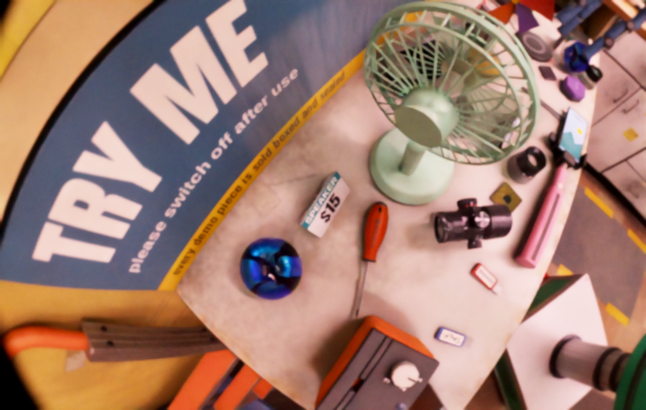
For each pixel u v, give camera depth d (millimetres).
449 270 325
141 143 154
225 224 325
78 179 108
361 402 192
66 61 67
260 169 346
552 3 259
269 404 881
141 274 213
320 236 327
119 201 154
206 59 169
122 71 109
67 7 50
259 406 784
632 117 876
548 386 694
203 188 257
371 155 360
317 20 254
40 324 86
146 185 178
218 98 207
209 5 139
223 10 153
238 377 550
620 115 925
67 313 124
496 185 367
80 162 106
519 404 736
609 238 1230
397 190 334
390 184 335
